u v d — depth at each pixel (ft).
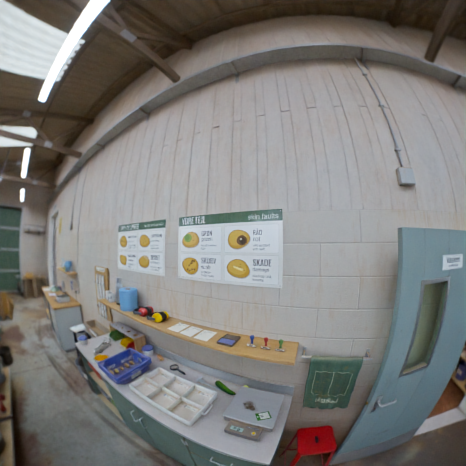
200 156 4.507
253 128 3.945
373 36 2.202
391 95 2.520
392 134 2.615
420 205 2.473
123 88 7.710
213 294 4.160
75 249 8.134
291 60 3.563
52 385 2.962
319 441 2.069
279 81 3.730
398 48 1.883
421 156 2.385
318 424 2.891
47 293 7.591
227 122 4.244
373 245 2.897
